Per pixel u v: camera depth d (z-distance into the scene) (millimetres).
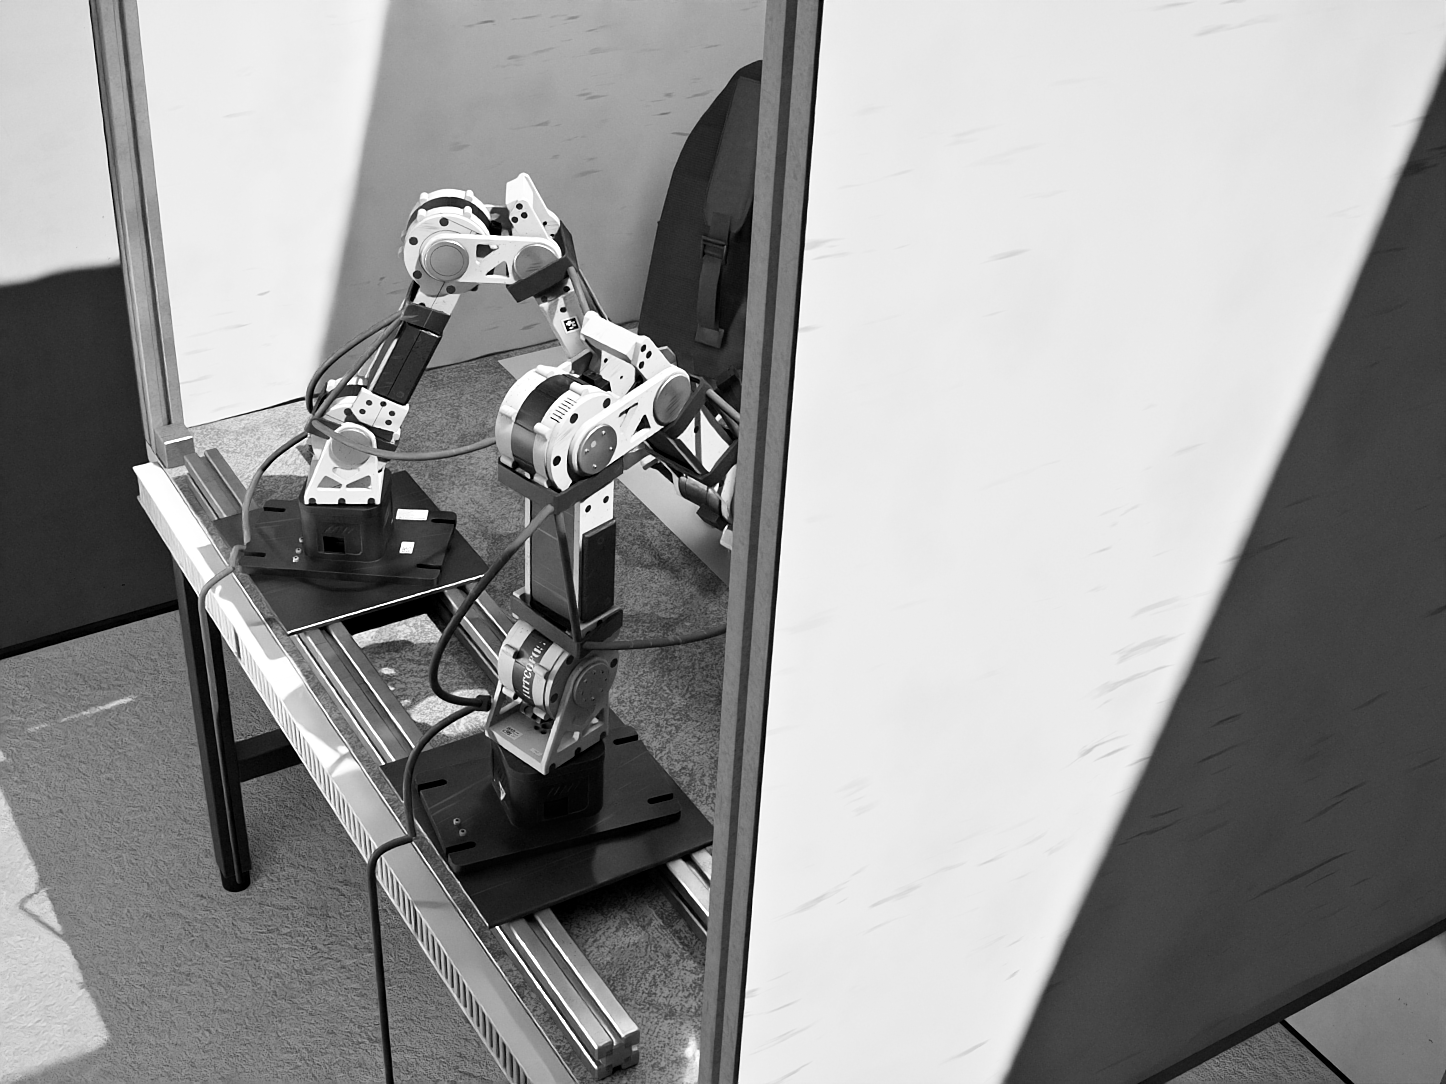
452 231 1761
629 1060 1480
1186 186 988
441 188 2282
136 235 2054
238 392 2276
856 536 988
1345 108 1028
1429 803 1538
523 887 1583
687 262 2322
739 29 2393
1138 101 936
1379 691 1400
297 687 1866
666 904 1640
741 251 2287
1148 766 1270
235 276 2195
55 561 2997
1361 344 1147
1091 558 1108
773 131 868
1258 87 983
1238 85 973
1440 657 1422
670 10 2323
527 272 1780
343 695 1806
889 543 1006
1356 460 1213
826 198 862
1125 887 1337
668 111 2399
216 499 2060
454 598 1930
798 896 1124
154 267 2086
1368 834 1513
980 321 959
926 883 1195
